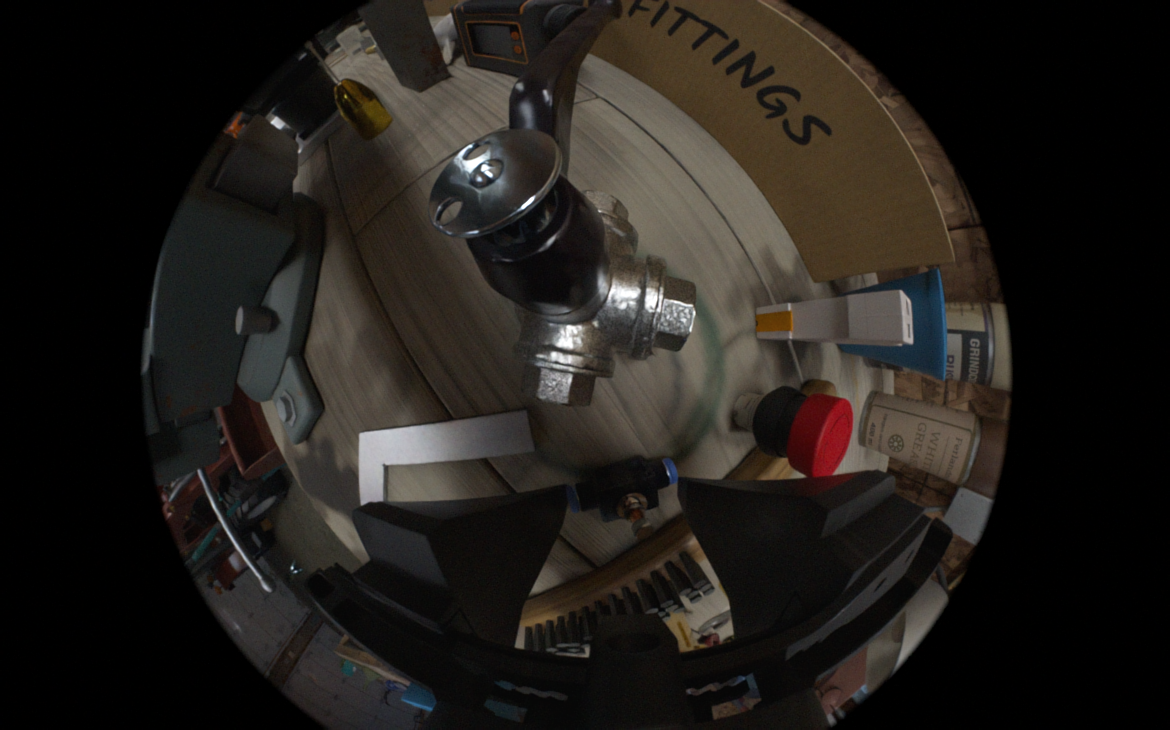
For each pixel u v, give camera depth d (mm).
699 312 109
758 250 107
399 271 94
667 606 79
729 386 115
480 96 79
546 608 106
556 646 82
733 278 108
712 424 116
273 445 476
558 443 111
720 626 149
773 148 67
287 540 870
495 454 104
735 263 107
